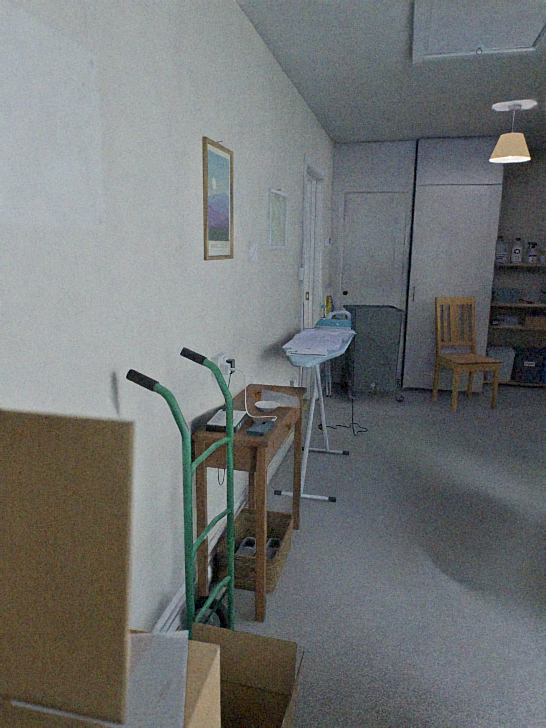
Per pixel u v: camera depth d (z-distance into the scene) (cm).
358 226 547.5
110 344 145.5
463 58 288.5
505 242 566.4
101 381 142.2
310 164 411.4
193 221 196.7
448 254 521.8
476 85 341.2
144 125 156.5
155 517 180.2
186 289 194.2
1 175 103.0
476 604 222.8
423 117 426.5
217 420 205.5
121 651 39.4
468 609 219.6
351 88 350.7
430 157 508.2
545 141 516.0
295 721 166.9
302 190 393.5
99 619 39.8
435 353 543.2
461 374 541.4
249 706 144.4
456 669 188.3
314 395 342.5
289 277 367.4
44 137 114.3
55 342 122.2
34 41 109.6
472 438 417.3
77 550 39.9
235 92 233.8
